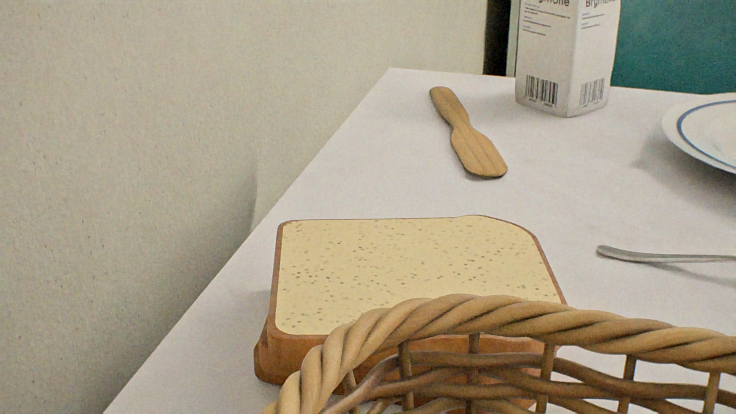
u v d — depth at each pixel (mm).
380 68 1214
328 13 952
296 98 881
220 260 737
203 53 659
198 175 675
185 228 663
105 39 523
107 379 571
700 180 566
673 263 467
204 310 418
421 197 535
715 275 456
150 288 618
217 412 351
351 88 1079
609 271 458
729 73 1046
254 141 782
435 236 407
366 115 663
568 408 270
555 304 266
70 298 518
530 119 662
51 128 479
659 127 653
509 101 698
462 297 269
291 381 231
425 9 1479
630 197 541
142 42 567
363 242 400
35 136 466
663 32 1048
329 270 377
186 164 653
